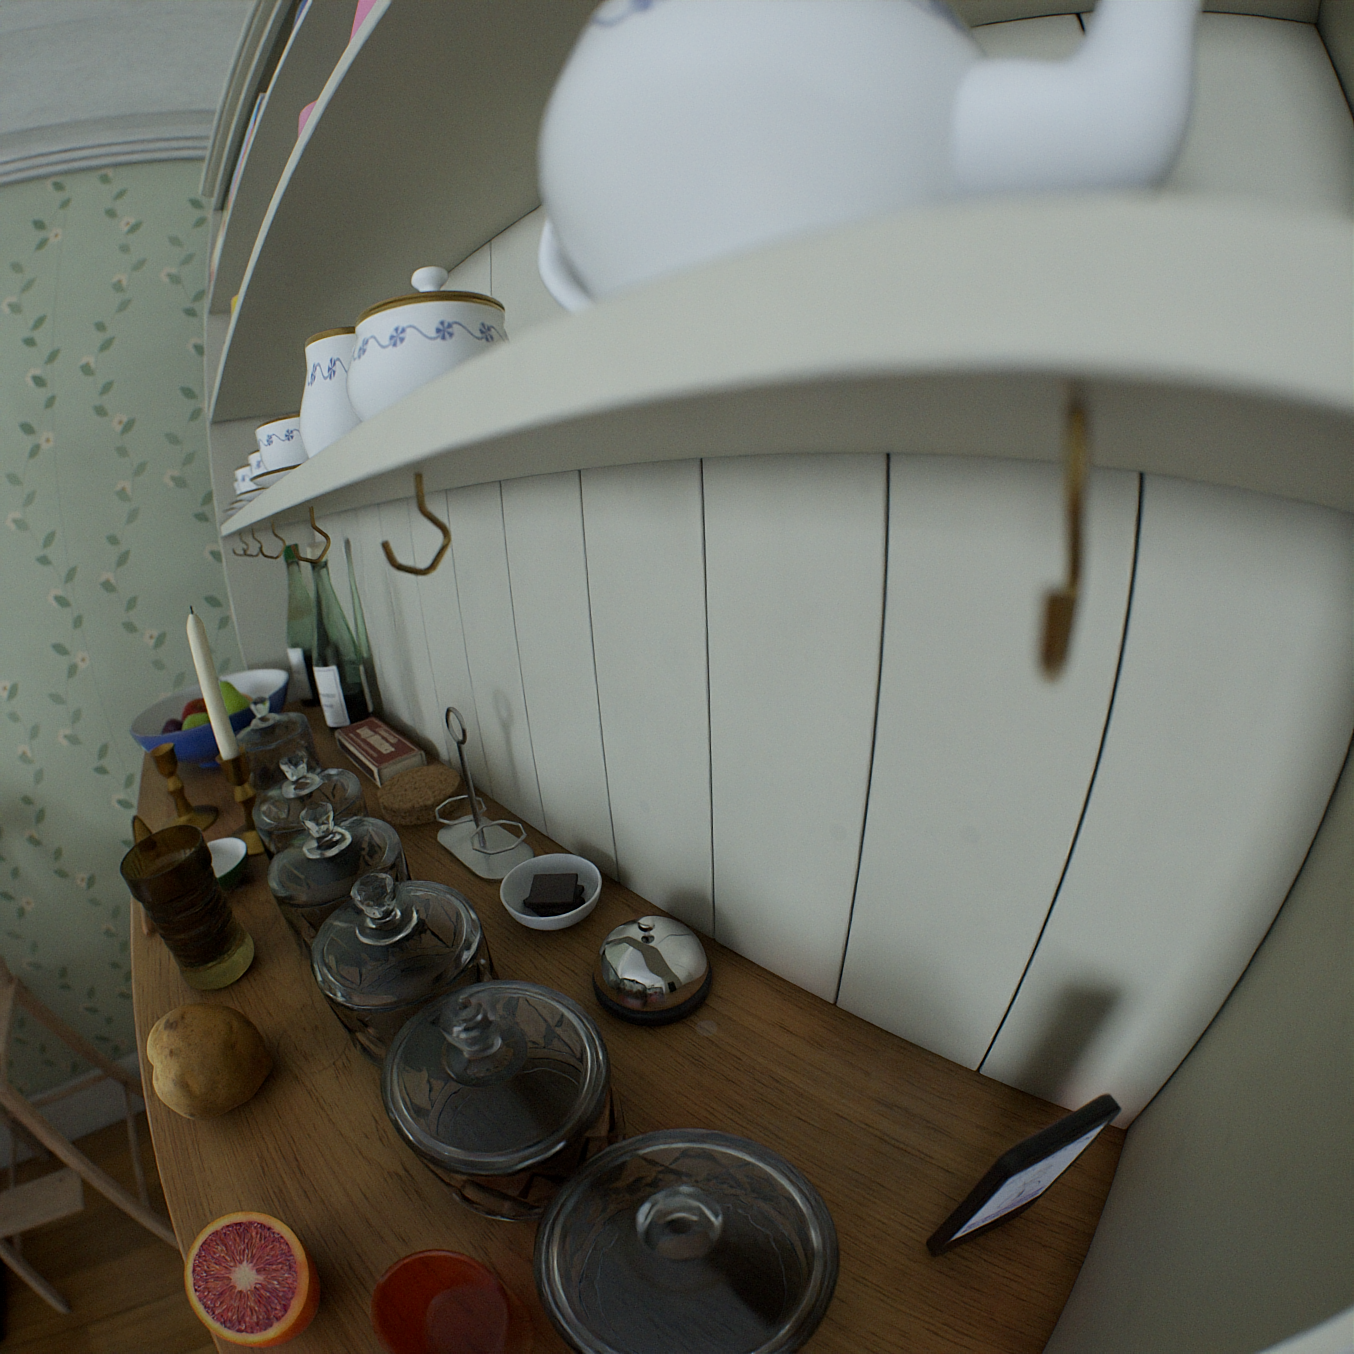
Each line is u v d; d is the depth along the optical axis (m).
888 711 0.268
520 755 0.544
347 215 0.260
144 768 0.692
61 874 0.687
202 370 0.747
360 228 0.284
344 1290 0.154
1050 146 0.057
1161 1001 0.196
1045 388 0.053
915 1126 0.257
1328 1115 0.062
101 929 0.758
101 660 0.732
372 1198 0.210
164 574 0.805
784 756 0.321
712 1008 0.358
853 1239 0.199
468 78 0.157
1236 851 0.164
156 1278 0.416
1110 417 0.064
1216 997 0.174
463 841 0.544
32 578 0.589
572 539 0.392
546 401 0.095
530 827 0.576
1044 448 0.131
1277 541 0.130
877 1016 0.328
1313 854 0.135
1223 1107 0.124
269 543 0.866
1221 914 0.171
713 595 0.321
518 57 0.149
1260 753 0.151
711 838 0.387
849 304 0.055
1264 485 0.105
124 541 0.725
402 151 0.206
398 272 0.381
